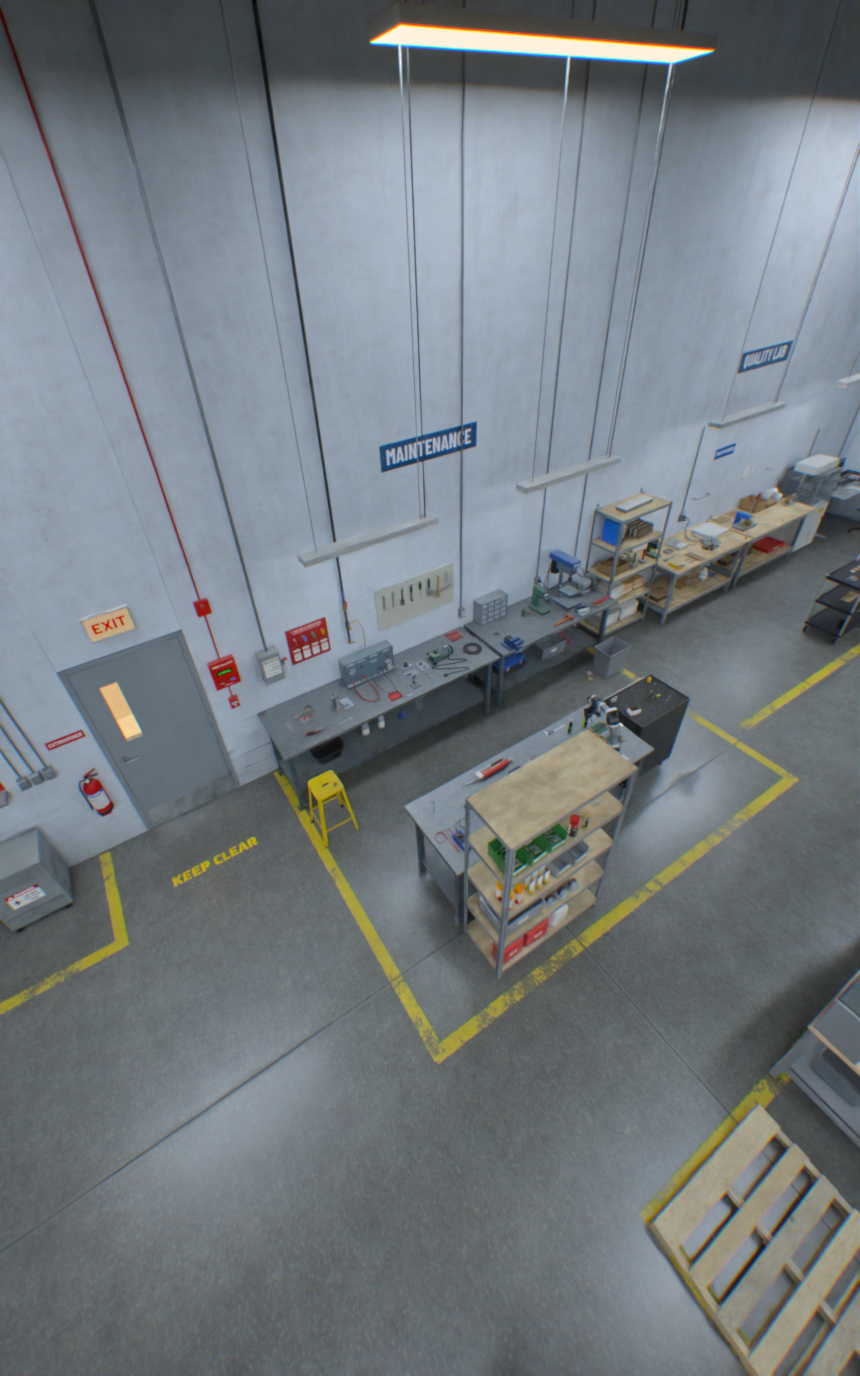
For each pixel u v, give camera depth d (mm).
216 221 3486
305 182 3629
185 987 4441
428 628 6367
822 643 7311
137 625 4528
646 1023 4031
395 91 3640
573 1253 3162
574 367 5585
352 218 3877
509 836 3304
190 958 4619
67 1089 3949
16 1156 3672
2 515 3665
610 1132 3567
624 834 5266
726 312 6354
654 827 5304
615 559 6879
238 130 3324
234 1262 3223
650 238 5288
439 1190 3406
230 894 5050
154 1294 3145
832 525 9893
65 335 3376
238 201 3494
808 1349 2835
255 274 3739
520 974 4350
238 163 3401
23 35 2725
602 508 6886
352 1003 4267
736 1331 2905
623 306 5526
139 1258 3262
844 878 4785
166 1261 3245
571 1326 2955
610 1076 3798
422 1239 3246
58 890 4892
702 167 5197
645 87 4519
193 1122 3752
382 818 5594
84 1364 2963
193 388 3884
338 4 3279
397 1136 3622
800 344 7423
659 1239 3168
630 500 6914
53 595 4077
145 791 5394
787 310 6918
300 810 5732
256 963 4551
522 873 3562
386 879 5064
